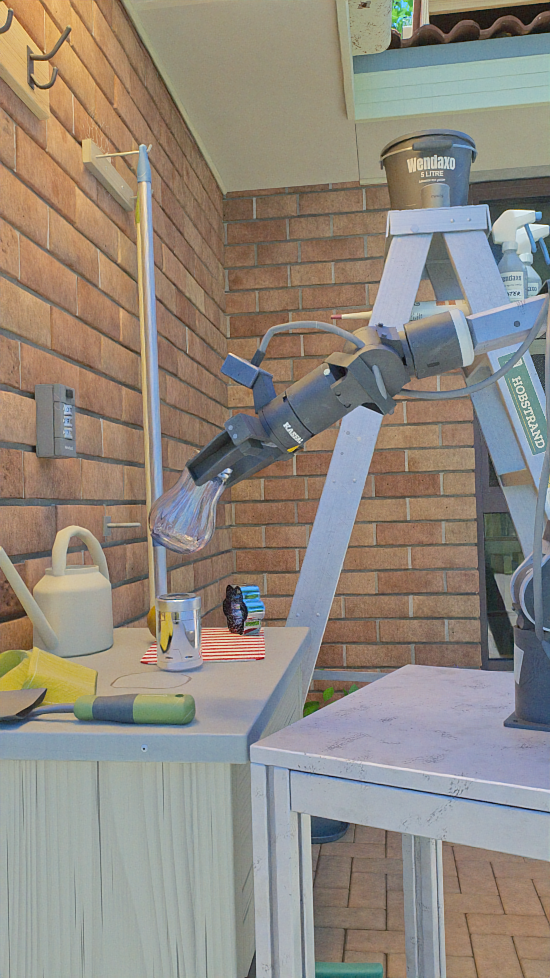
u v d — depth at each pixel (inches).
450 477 109.84
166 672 40.24
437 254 78.52
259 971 28.11
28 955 30.72
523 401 64.96
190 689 36.31
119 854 30.30
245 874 31.96
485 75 90.85
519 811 23.62
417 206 70.60
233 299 114.56
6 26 43.43
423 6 89.79
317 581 65.67
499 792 23.85
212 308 105.26
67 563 54.89
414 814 25.29
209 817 29.52
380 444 111.25
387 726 30.22
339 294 112.49
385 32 84.15
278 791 27.75
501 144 102.15
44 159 53.11
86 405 59.43
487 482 113.65
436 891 39.80
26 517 48.88
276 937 28.08
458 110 91.32
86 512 58.61
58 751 29.88
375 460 111.33
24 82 48.80
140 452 72.47
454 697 34.38
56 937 30.58
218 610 103.01
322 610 65.47
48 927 30.63
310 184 113.15
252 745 28.36
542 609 28.47
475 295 66.05
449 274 79.75
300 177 110.64
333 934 76.42
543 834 23.27
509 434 79.72
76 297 58.04
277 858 27.76
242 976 30.30
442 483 110.19
